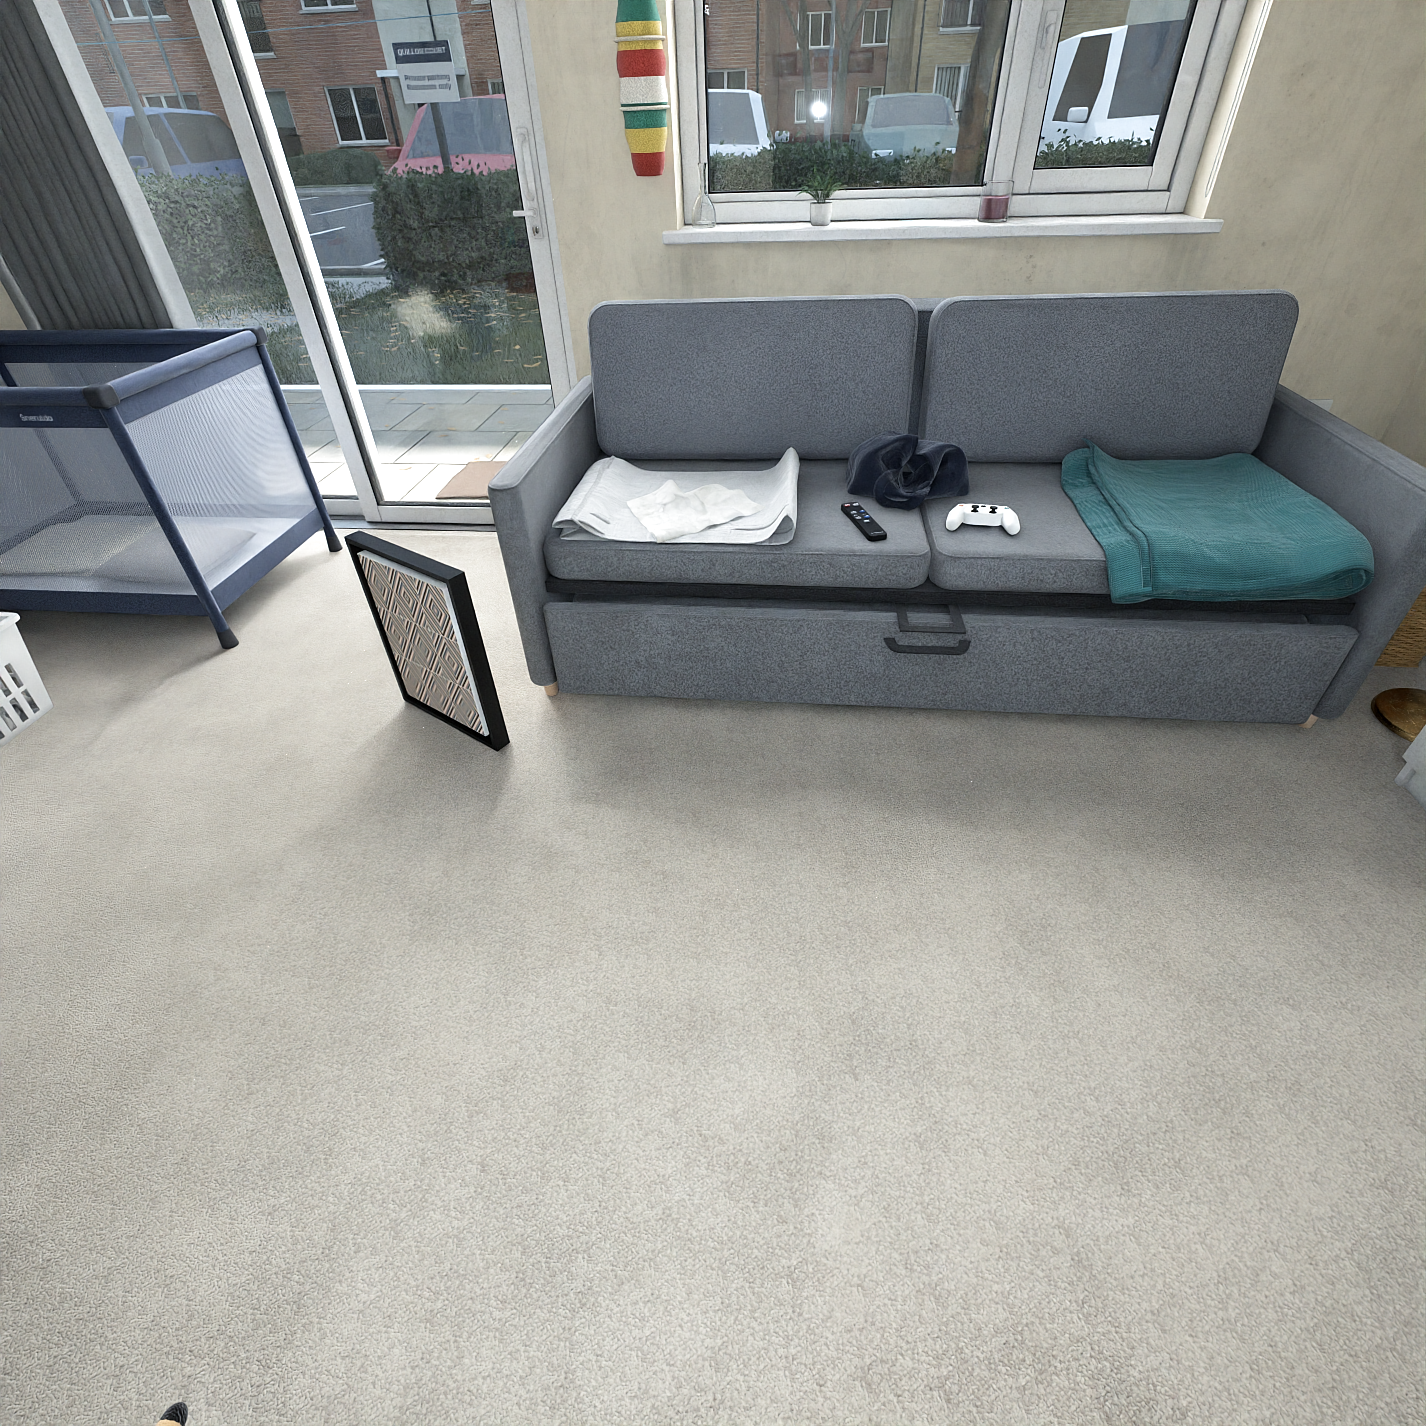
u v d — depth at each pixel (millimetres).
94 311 2320
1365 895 1403
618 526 1737
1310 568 1492
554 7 1824
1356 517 1601
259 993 1309
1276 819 1557
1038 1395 872
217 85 2054
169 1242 1018
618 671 1830
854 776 1695
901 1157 1074
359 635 2231
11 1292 979
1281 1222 999
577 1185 1058
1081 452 1880
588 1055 1205
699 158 2101
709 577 1709
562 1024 1248
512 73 1970
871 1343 913
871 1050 1198
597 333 1938
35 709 1980
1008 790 1646
